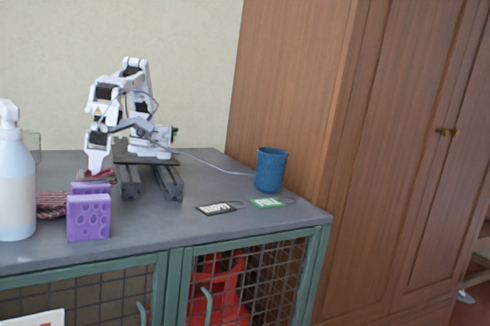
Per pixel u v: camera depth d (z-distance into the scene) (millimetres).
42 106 1073
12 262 573
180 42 1217
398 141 1128
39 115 1076
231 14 1275
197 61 1266
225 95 1359
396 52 1005
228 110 1384
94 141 704
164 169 942
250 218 837
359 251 1200
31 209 636
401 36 996
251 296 1300
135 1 1112
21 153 605
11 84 1019
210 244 758
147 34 1158
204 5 1219
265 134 1194
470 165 1388
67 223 642
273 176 969
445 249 1492
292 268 1117
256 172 990
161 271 716
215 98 1342
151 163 957
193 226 764
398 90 1057
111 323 1412
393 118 1083
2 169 588
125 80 753
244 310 1100
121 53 1136
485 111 1325
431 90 1132
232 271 988
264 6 1167
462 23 1104
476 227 1566
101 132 698
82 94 1117
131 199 848
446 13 1059
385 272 1318
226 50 1307
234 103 1331
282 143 1128
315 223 893
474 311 2129
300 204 957
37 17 1002
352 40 911
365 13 905
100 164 718
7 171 591
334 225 1092
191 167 1122
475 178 1438
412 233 1324
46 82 1060
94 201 643
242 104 1290
